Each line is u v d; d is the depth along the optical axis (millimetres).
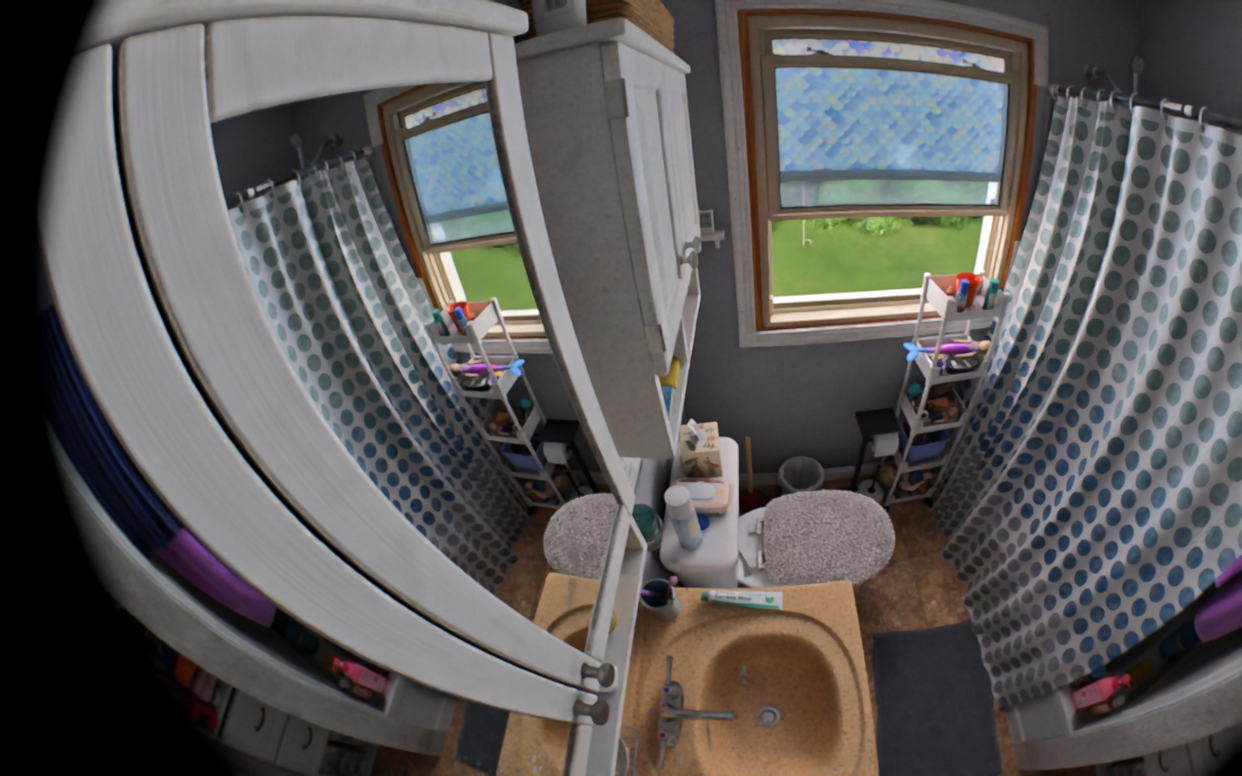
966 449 1372
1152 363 573
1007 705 594
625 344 480
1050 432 931
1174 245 532
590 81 338
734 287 1328
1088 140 823
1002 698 636
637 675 534
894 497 1555
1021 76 952
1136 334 663
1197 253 442
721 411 1600
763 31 999
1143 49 768
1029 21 831
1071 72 898
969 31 906
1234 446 279
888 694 819
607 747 223
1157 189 572
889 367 1483
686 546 856
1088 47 839
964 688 745
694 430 1048
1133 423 611
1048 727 375
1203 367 417
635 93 410
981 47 961
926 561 1313
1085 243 854
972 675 780
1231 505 239
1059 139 963
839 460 1758
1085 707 330
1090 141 820
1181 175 476
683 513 778
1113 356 741
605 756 211
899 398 1481
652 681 529
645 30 462
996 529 1053
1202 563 252
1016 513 990
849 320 1397
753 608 680
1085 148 839
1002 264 1273
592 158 374
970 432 1369
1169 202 525
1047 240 1007
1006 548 974
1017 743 437
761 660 631
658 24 531
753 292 1324
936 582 1210
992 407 1275
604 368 500
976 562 1115
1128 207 650
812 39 1009
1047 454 938
